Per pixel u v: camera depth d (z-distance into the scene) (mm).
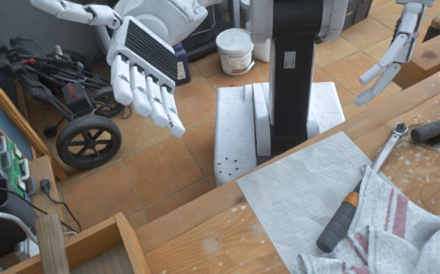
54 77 1734
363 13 2312
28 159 1657
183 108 1941
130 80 339
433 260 443
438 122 604
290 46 851
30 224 1175
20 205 1135
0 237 1138
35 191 1361
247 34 2020
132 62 360
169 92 382
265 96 1437
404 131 617
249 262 499
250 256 505
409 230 482
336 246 492
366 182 529
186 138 1792
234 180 594
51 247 440
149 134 1832
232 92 1444
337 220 498
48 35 2062
